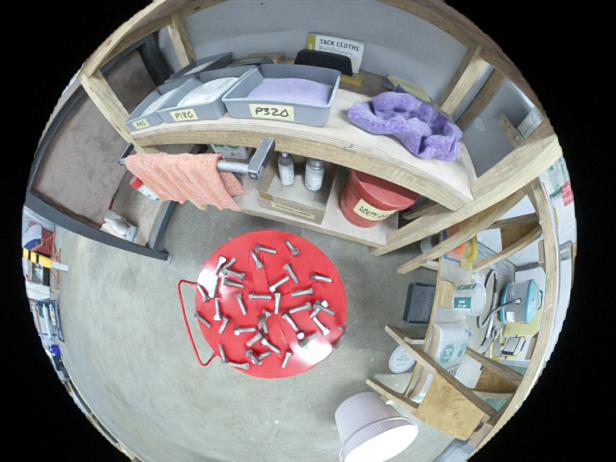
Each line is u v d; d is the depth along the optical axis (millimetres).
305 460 414
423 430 422
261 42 268
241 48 287
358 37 208
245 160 683
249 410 548
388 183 383
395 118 181
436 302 473
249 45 278
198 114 215
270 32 231
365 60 278
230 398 564
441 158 199
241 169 244
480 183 186
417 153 204
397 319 684
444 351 355
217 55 289
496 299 674
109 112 141
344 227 613
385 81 269
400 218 811
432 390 240
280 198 506
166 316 660
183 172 275
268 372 286
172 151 728
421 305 694
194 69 300
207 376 592
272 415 545
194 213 800
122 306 644
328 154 263
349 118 214
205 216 796
